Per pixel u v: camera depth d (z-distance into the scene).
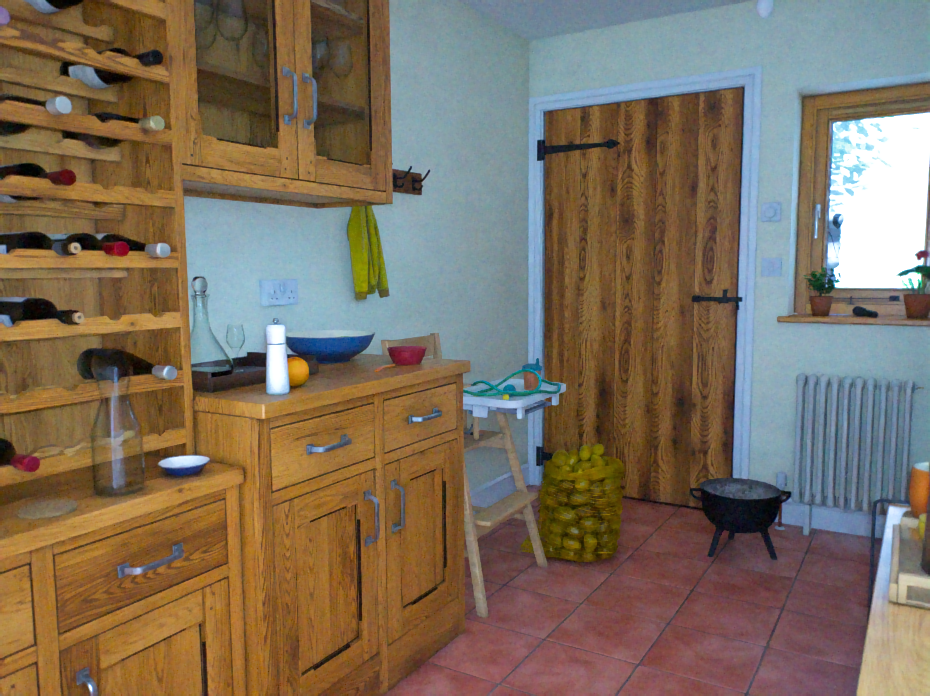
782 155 3.486
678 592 2.861
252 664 1.797
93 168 1.886
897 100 3.410
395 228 3.133
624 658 2.381
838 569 3.069
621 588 2.900
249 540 1.762
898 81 3.323
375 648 2.140
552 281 4.131
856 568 3.078
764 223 3.553
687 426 3.827
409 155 3.192
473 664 2.352
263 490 1.743
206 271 2.323
